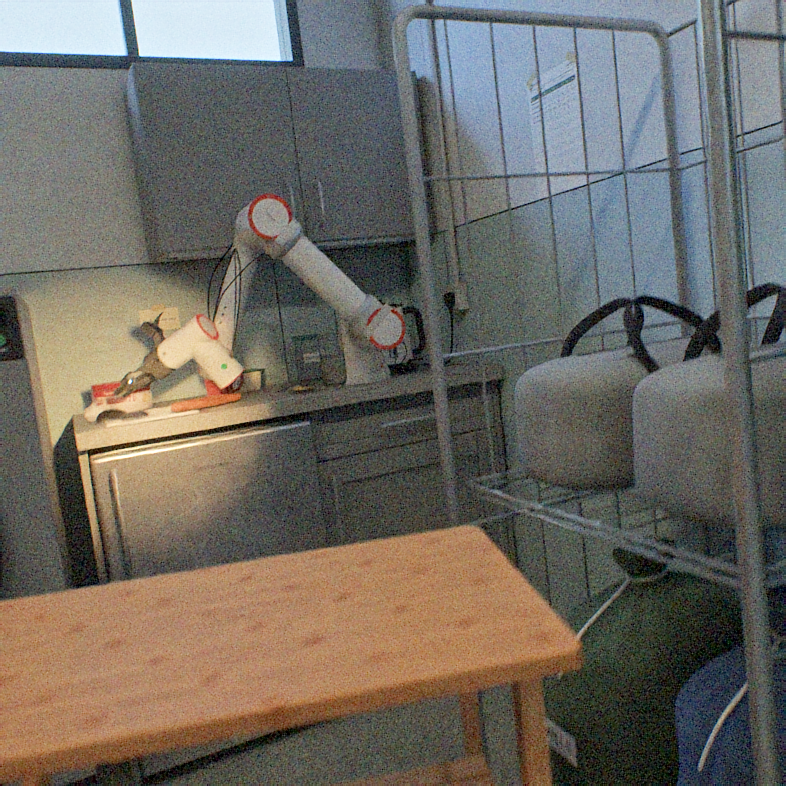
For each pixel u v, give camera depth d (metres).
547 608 0.682
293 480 1.993
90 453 1.852
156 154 2.111
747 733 0.931
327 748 1.971
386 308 2.067
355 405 2.102
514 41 1.980
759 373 0.866
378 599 0.752
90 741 0.546
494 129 2.126
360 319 2.047
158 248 2.143
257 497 1.954
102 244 2.338
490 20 1.298
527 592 0.724
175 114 2.128
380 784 0.904
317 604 0.758
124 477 1.812
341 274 2.034
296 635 0.688
